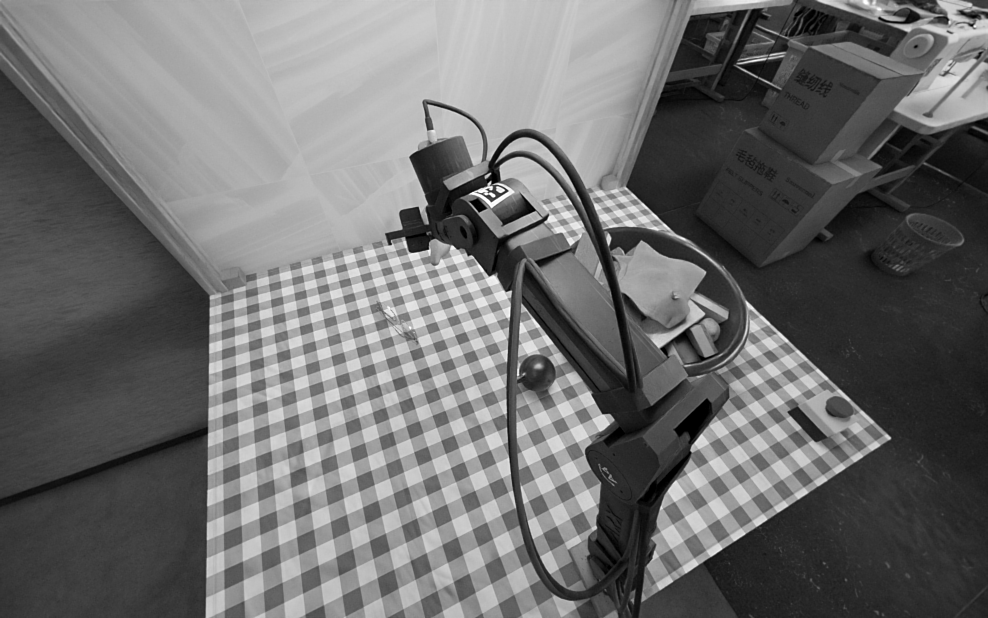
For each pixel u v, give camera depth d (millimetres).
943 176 2488
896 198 2520
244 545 584
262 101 665
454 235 368
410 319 858
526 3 723
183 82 602
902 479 1448
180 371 1149
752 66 3989
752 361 829
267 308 859
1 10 470
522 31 759
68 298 846
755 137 1917
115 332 958
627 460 280
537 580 573
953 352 1825
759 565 1257
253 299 873
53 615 1106
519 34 761
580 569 569
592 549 494
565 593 282
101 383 1060
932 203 2587
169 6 535
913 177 2781
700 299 766
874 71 1513
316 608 542
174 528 1250
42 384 984
